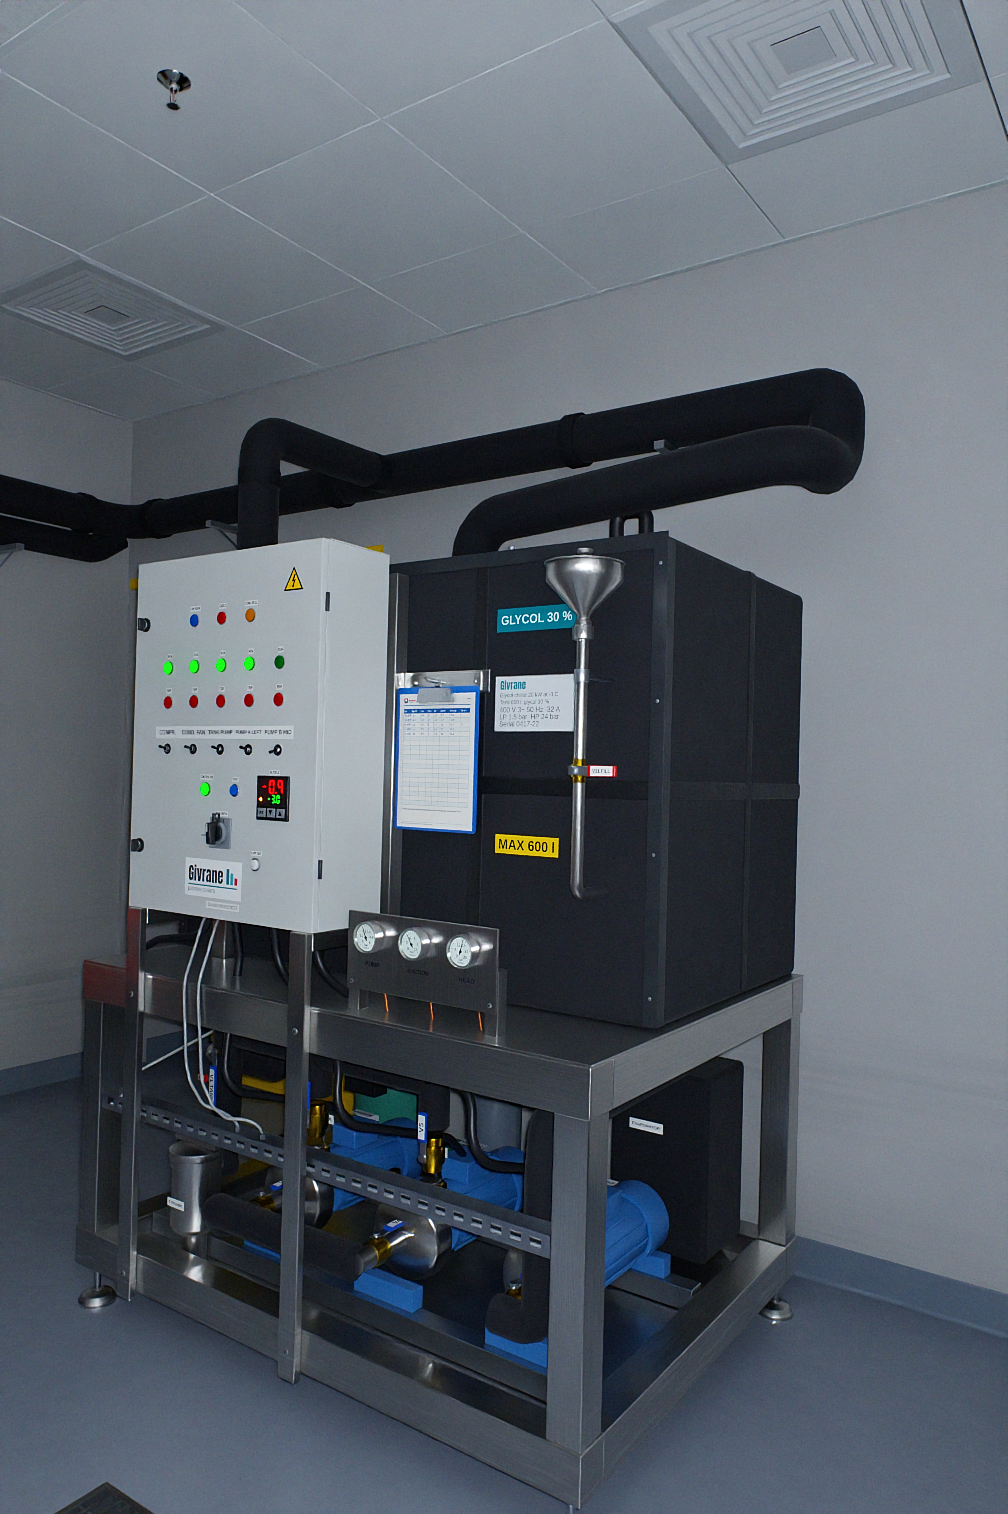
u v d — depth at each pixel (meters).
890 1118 2.734
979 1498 1.980
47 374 4.100
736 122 2.407
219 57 2.240
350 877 2.249
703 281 3.092
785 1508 1.939
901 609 2.747
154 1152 3.633
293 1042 2.165
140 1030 2.469
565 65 2.235
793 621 2.623
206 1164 2.500
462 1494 1.953
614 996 2.078
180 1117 2.410
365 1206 2.893
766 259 2.982
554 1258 1.821
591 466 3.297
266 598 2.256
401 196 2.763
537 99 2.351
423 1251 2.284
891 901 2.745
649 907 2.034
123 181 2.728
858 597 2.812
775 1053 2.631
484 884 2.265
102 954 4.573
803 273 2.919
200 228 2.955
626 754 2.075
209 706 2.355
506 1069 1.883
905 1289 2.699
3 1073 4.207
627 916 2.065
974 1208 2.614
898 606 2.752
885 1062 2.744
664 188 2.694
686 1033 2.096
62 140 2.555
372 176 2.673
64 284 3.315
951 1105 2.650
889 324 2.782
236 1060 2.815
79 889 4.476
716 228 2.883
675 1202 2.502
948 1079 2.655
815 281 2.899
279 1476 1.990
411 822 2.332
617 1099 1.863
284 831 2.208
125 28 2.159
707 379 3.078
